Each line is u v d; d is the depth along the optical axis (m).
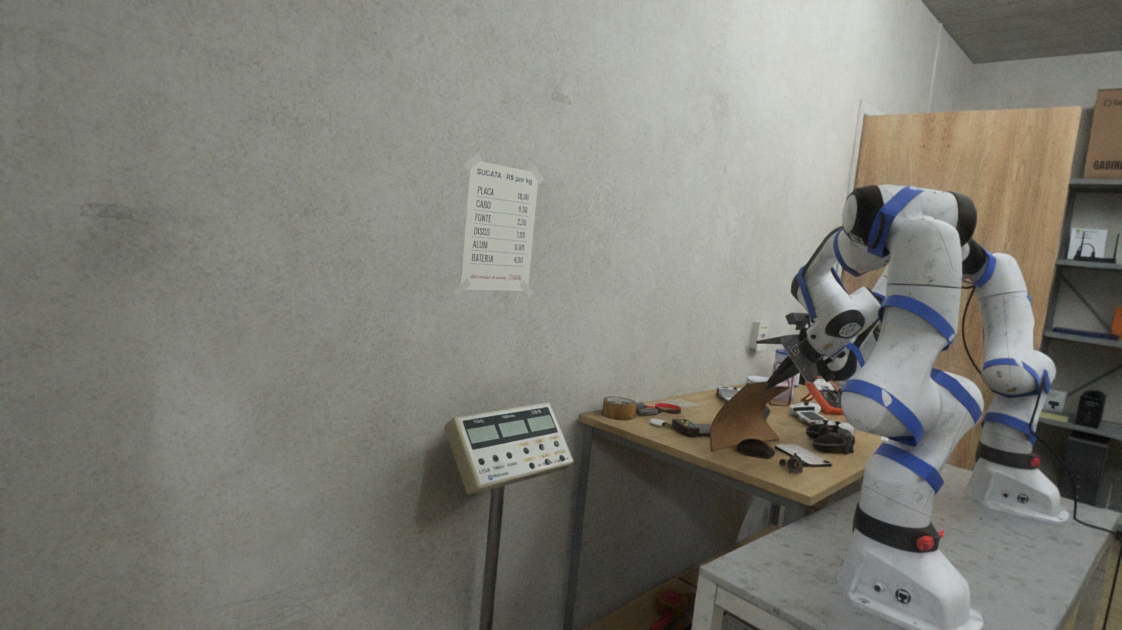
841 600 1.037
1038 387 1.520
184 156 1.028
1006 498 1.528
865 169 2.983
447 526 1.544
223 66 1.049
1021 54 3.938
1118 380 3.709
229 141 1.073
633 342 1.968
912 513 1.009
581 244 1.735
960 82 4.060
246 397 1.157
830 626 0.958
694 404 2.067
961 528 1.386
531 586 1.797
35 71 0.878
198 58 1.021
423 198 1.361
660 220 1.974
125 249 0.989
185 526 1.113
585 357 1.817
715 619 1.099
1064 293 3.889
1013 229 2.594
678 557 2.364
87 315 0.966
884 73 3.108
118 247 0.982
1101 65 3.743
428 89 1.330
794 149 2.542
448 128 1.380
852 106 2.888
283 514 1.240
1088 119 3.793
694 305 2.184
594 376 1.858
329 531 1.318
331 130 1.197
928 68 3.570
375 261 1.303
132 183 0.982
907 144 2.859
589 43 1.644
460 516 1.569
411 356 1.399
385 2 1.234
